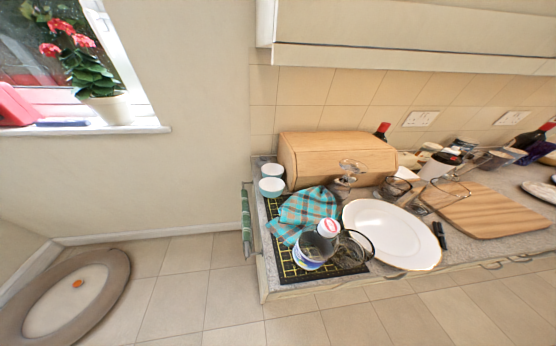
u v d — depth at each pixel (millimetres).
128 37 445
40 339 766
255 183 642
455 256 432
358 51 282
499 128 896
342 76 587
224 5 425
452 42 291
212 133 695
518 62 335
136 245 1235
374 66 304
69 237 1137
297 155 542
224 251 1224
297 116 680
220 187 965
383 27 262
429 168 669
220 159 806
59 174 746
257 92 589
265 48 497
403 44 284
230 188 984
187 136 690
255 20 447
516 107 801
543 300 1047
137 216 1070
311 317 935
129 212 1027
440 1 254
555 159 801
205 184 928
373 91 644
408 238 466
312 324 910
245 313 938
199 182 909
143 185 869
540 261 1255
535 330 926
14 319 814
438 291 1065
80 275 1023
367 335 883
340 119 719
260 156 744
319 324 912
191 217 1167
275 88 587
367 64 300
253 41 487
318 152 557
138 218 1089
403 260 405
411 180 644
